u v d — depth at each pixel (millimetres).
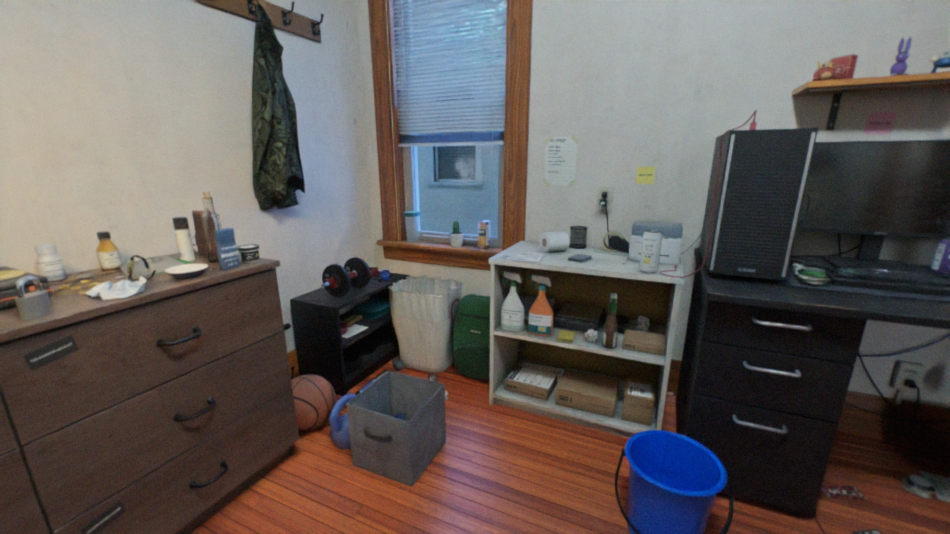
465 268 2366
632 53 1751
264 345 1400
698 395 1341
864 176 1422
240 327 1310
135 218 1418
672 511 1137
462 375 2222
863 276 1230
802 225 1530
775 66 1562
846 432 1744
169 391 1135
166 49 1445
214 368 1246
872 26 1426
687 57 1673
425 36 2147
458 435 1738
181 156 1529
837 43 1474
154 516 1136
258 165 1744
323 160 2159
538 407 1845
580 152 1940
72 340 930
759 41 1564
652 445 1346
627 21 1730
